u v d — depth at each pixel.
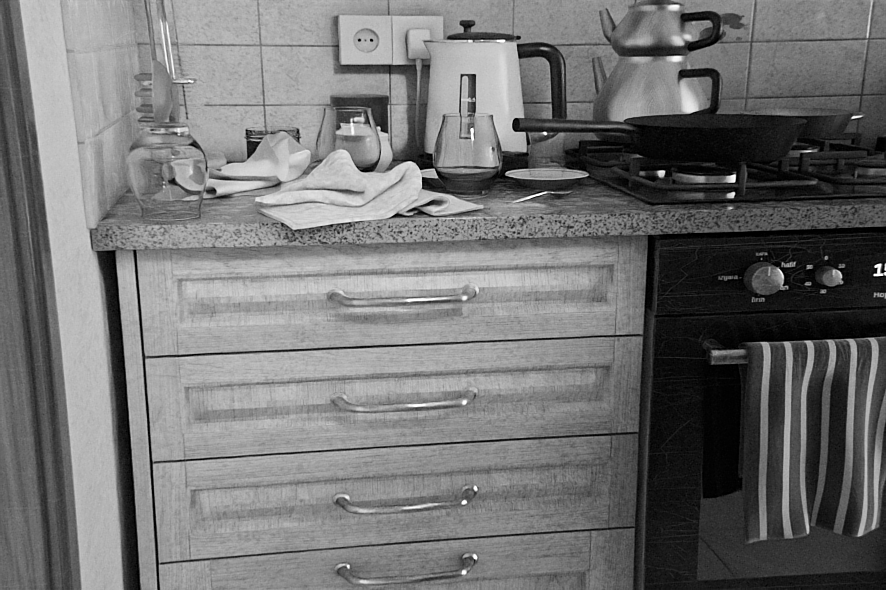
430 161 1.662
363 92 1.812
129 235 1.231
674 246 1.341
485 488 1.419
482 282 1.346
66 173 1.109
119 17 1.543
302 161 1.571
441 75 1.645
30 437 0.911
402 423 1.376
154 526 1.369
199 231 1.242
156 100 1.309
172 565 1.379
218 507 1.369
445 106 1.644
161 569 1.378
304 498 1.384
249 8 1.751
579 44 1.846
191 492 1.360
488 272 1.348
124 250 1.265
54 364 0.929
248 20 1.755
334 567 1.414
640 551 1.501
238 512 1.377
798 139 1.755
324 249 1.300
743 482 1.370
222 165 1.640
